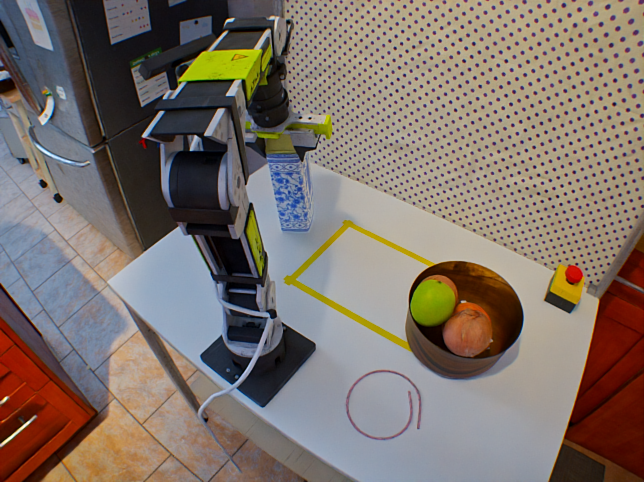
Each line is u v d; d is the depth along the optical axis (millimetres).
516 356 656
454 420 576
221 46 423
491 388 613
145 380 1409
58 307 1630
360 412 592
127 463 1152
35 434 967
